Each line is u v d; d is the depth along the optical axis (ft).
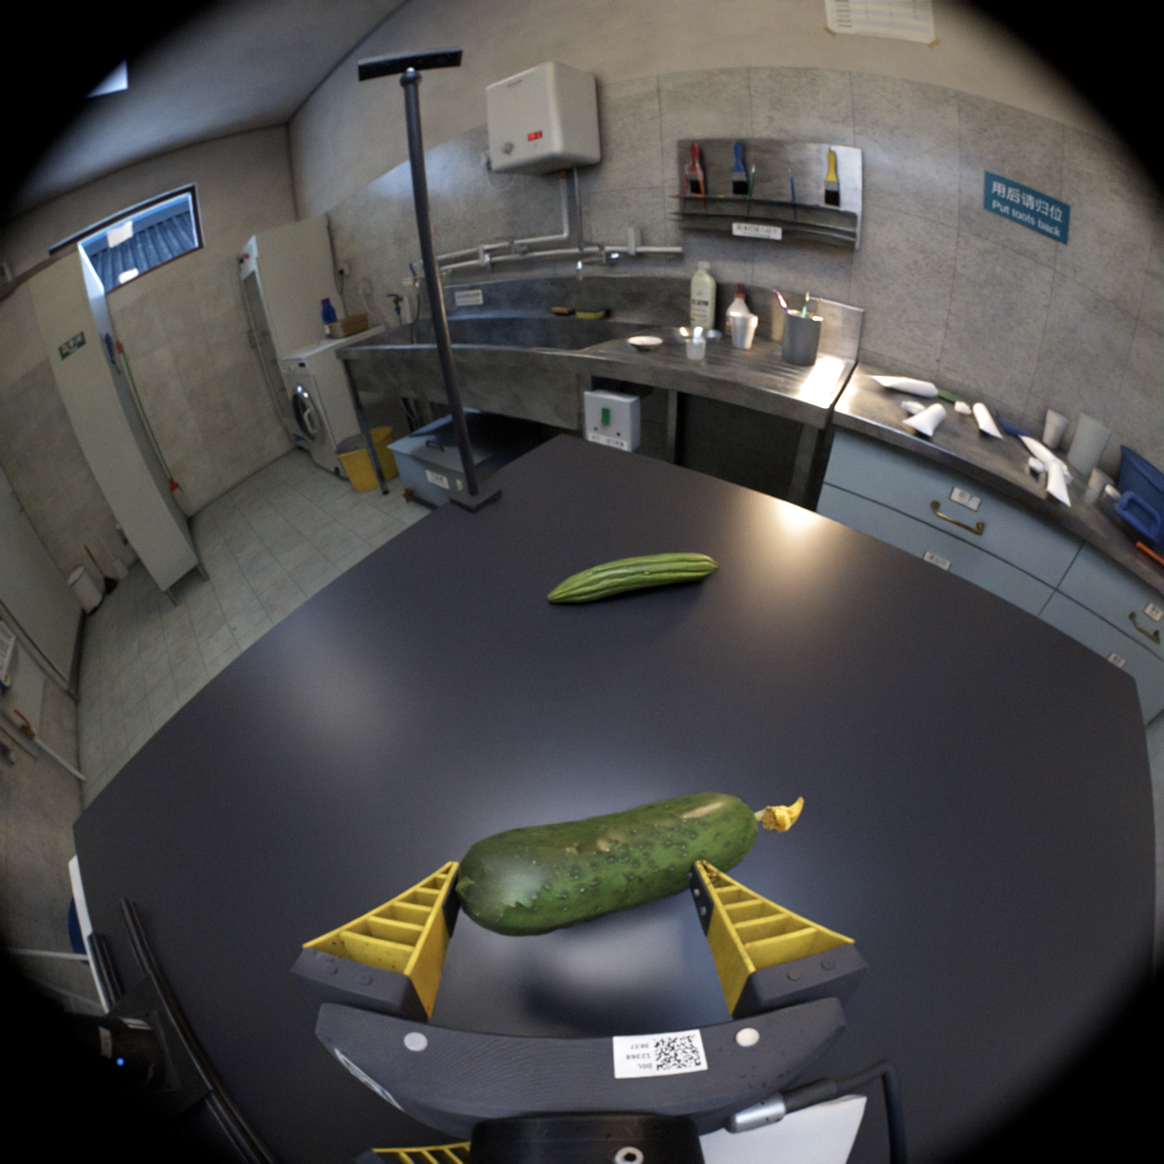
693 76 2.104
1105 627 1.495
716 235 3.349
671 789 1.061
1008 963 0.429
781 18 1.152
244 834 0.905
